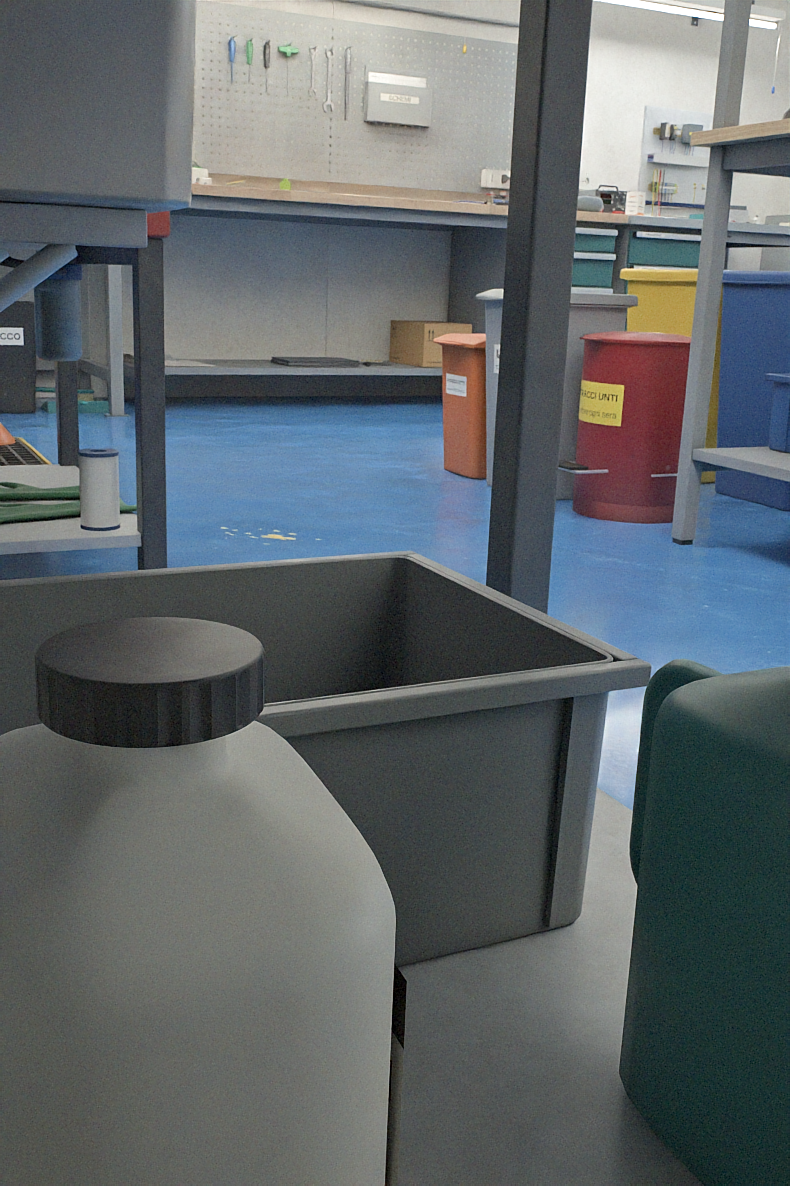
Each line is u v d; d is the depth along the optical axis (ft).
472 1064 1.919
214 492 10.406
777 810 1.466
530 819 2.210
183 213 17.285
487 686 2.035
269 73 17.344
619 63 20.002
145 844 1.097
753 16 19.392
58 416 8.179
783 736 1.507
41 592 2.589
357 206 16.174
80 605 2.634
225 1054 1.022
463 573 7.855
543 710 2.153
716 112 8.256
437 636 2.832
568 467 9.649
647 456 9.615
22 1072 0.994
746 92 21.224
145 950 1.004
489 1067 1.914
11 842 1.135
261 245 18.174
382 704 1.947
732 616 7.066
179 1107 1.019
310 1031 1.051
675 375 9.480
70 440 8.220
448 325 18.163
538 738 2.165
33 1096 0.996
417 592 2.912
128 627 1.293
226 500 10.060
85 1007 0.976
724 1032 1.589
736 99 8.187
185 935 1.022
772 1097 1.518
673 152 19.862
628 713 5.382
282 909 1.063
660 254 18.435
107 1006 0.979
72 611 2.629
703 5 18.818
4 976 0.993
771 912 1.491
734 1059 1.576
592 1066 1.926
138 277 5.849
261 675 1.224
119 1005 0.981
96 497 6.202
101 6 2.765
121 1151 1.012
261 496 10.304
